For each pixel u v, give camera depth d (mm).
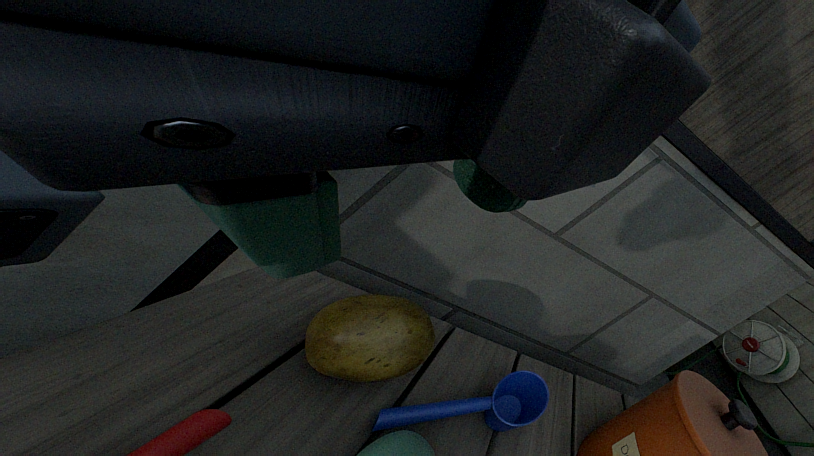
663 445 225
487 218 332
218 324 188
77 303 495
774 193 376
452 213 323
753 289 437
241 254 307
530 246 354
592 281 388
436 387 243
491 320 388
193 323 181
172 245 656
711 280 418
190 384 159
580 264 374
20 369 131
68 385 135
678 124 318
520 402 270
